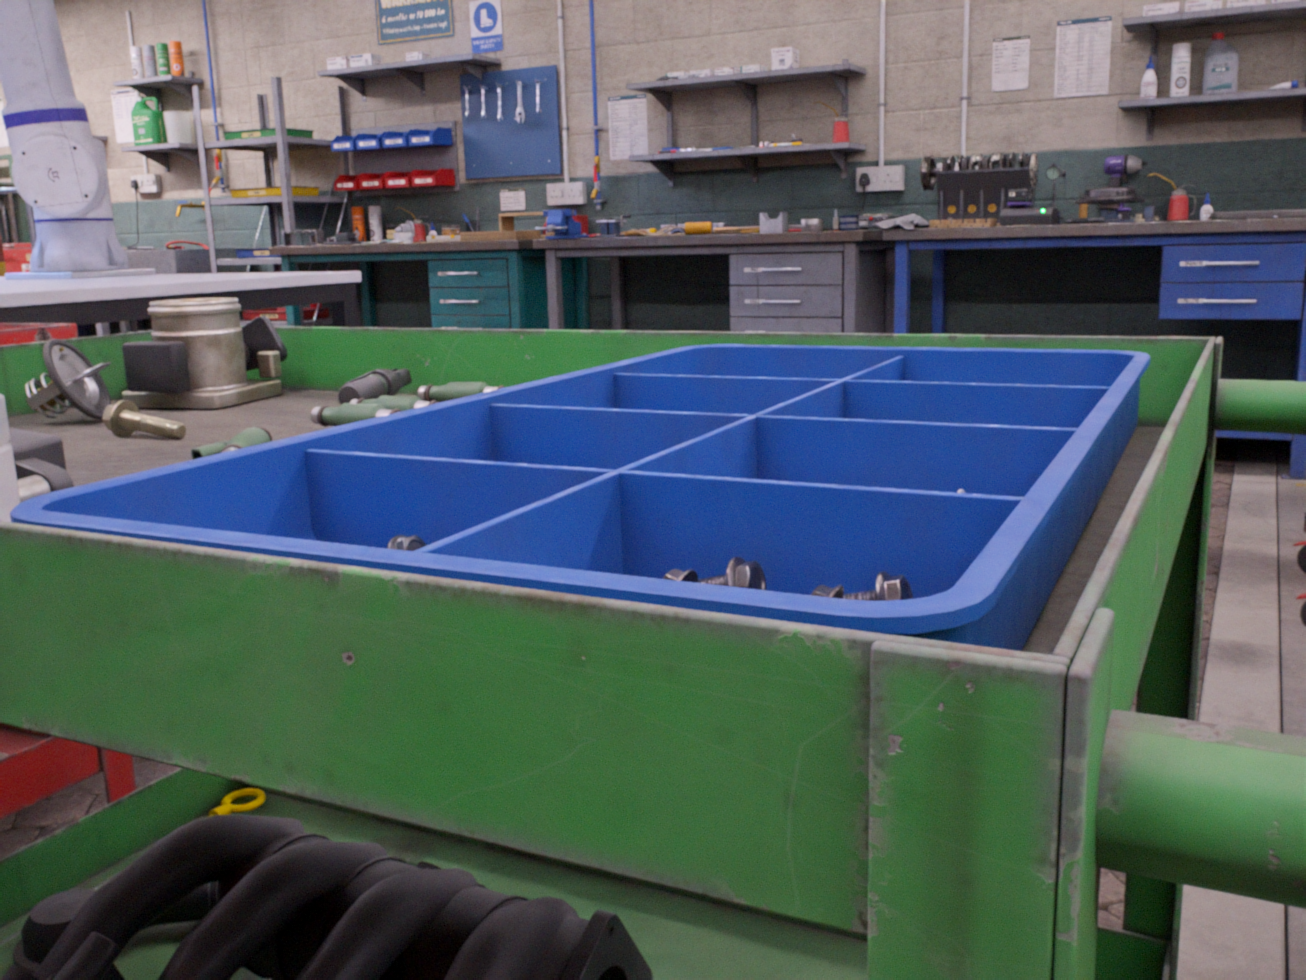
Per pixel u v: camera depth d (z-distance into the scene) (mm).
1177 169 4731
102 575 247
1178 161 4724
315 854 658
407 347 814
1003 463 404
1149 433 590
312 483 396
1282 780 169
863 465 426
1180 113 4687
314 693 226
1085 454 335
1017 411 506
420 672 213
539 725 203
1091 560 372
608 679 195
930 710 167
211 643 236
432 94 6236
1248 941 1518
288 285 2276
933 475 416
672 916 779
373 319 6661
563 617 196
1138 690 641
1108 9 4727
